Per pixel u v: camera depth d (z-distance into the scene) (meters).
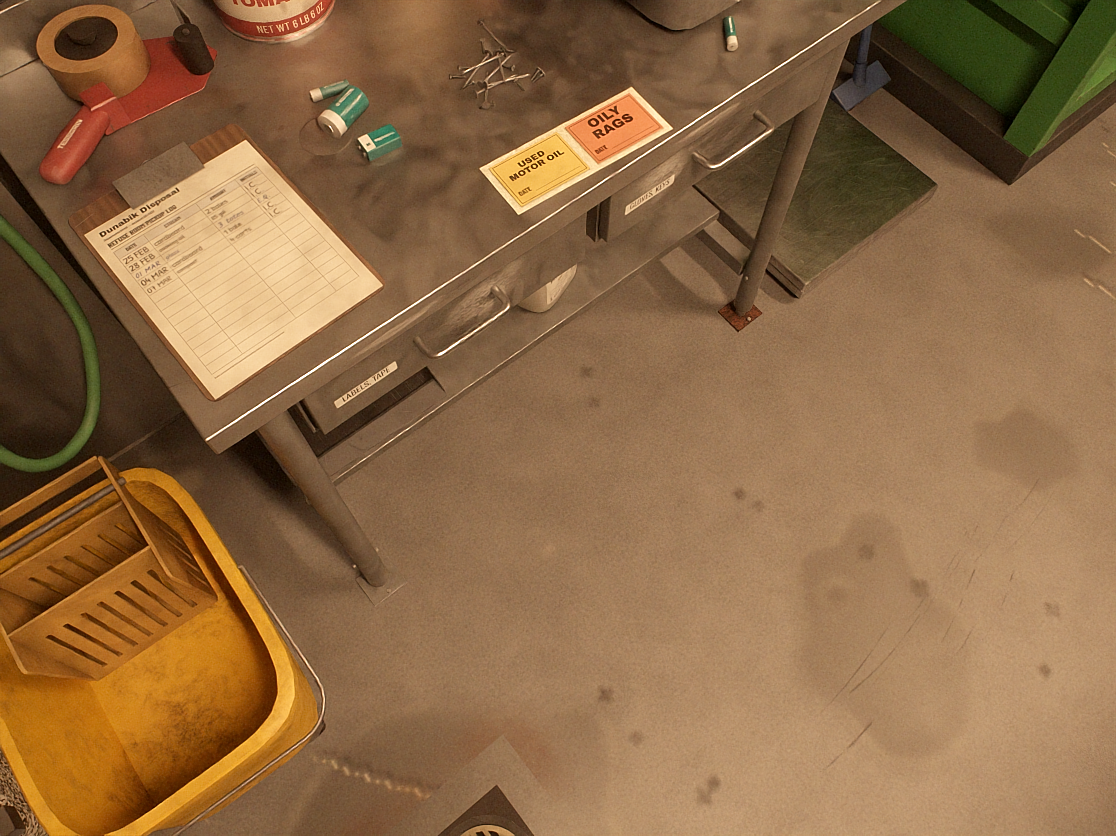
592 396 1.923
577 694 1.655
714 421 1.900
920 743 1.624
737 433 1.889
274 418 1.037
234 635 1.594
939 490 1.838
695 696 1.656
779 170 1.581
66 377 1.588
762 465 1.858
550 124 1.098
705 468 1.853
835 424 1.900
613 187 1.086
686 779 1.594
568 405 1.913
